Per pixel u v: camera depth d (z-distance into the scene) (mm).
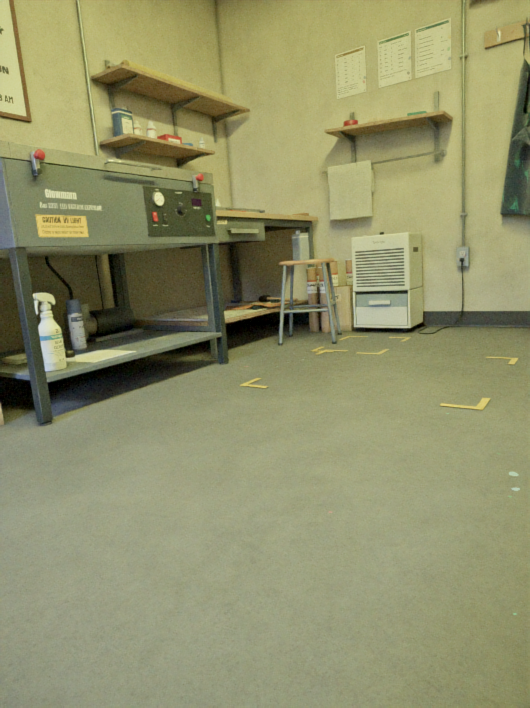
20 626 750
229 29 3727
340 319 3410
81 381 2421
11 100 2497
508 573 788
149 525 1017
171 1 3378
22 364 2032
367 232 3439
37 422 1794
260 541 929
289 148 3643
